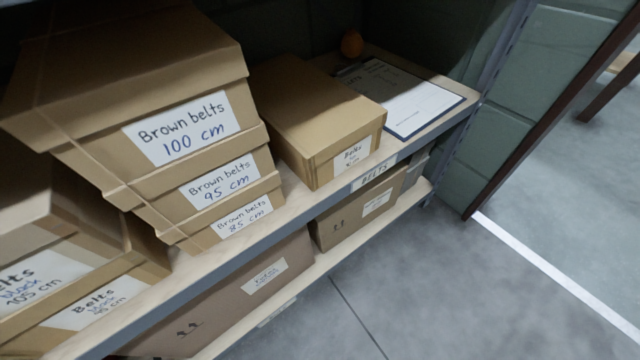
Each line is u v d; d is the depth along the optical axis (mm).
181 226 302
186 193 277
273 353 687
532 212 913
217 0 525
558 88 503
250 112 258
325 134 377
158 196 259
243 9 564
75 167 196
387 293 767
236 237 378
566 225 873
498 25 533
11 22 385
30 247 205
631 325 676
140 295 332
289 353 684
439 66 695
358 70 673
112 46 219
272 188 358
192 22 246
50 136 172
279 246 511
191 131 233
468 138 733
